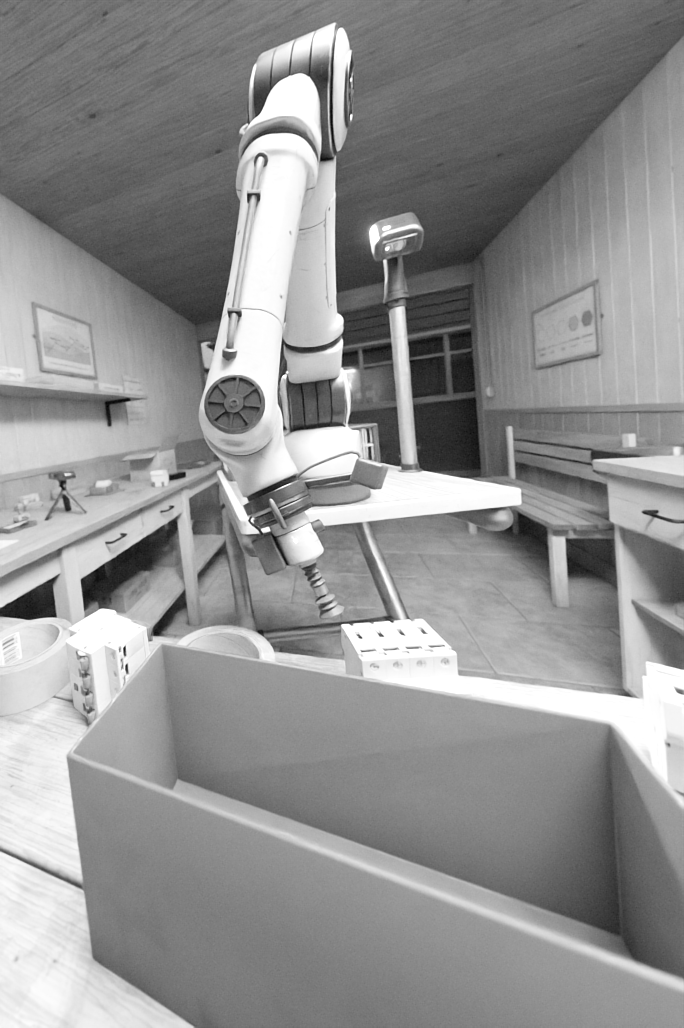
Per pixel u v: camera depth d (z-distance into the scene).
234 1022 0.151
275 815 0.241
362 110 1.530
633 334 1.694
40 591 1.812
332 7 1.131
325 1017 0.134
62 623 0.452
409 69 1.367
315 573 0.333
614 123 1.690
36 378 1.747
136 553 2.689
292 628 0.950
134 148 1.598
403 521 3.438
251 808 0.247
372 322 5.141
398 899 0.119
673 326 1.497
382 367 8.102
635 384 1.707
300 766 0.231
